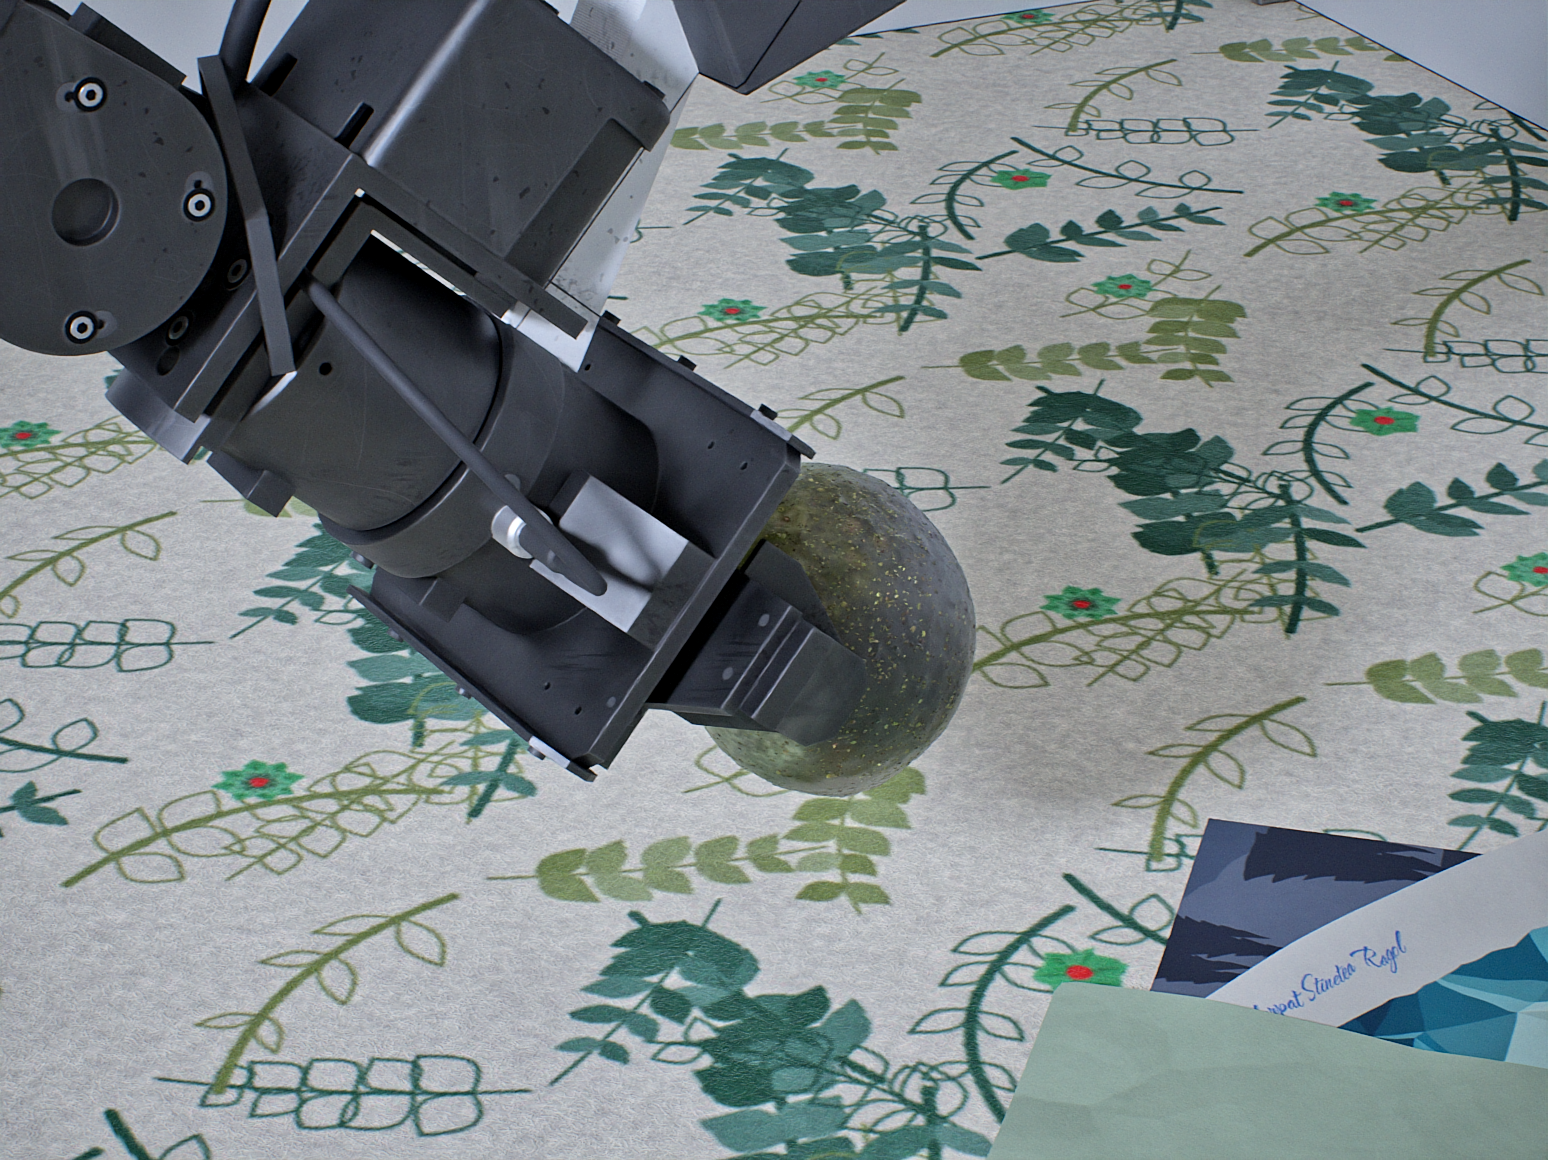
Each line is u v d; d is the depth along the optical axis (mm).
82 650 1130
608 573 803
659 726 1085
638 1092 916
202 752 1072
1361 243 1433
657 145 813
